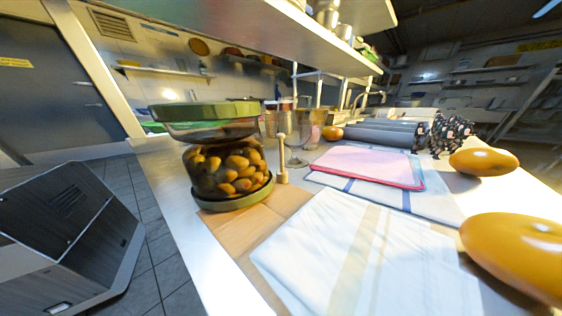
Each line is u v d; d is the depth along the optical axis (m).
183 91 2.522
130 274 0.667
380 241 0.129
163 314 0.557
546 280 0.078
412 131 0.478
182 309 0.570
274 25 0.337
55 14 0.232
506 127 2.602
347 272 0.106
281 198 0.195
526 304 0.093
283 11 0.288
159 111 0.116
